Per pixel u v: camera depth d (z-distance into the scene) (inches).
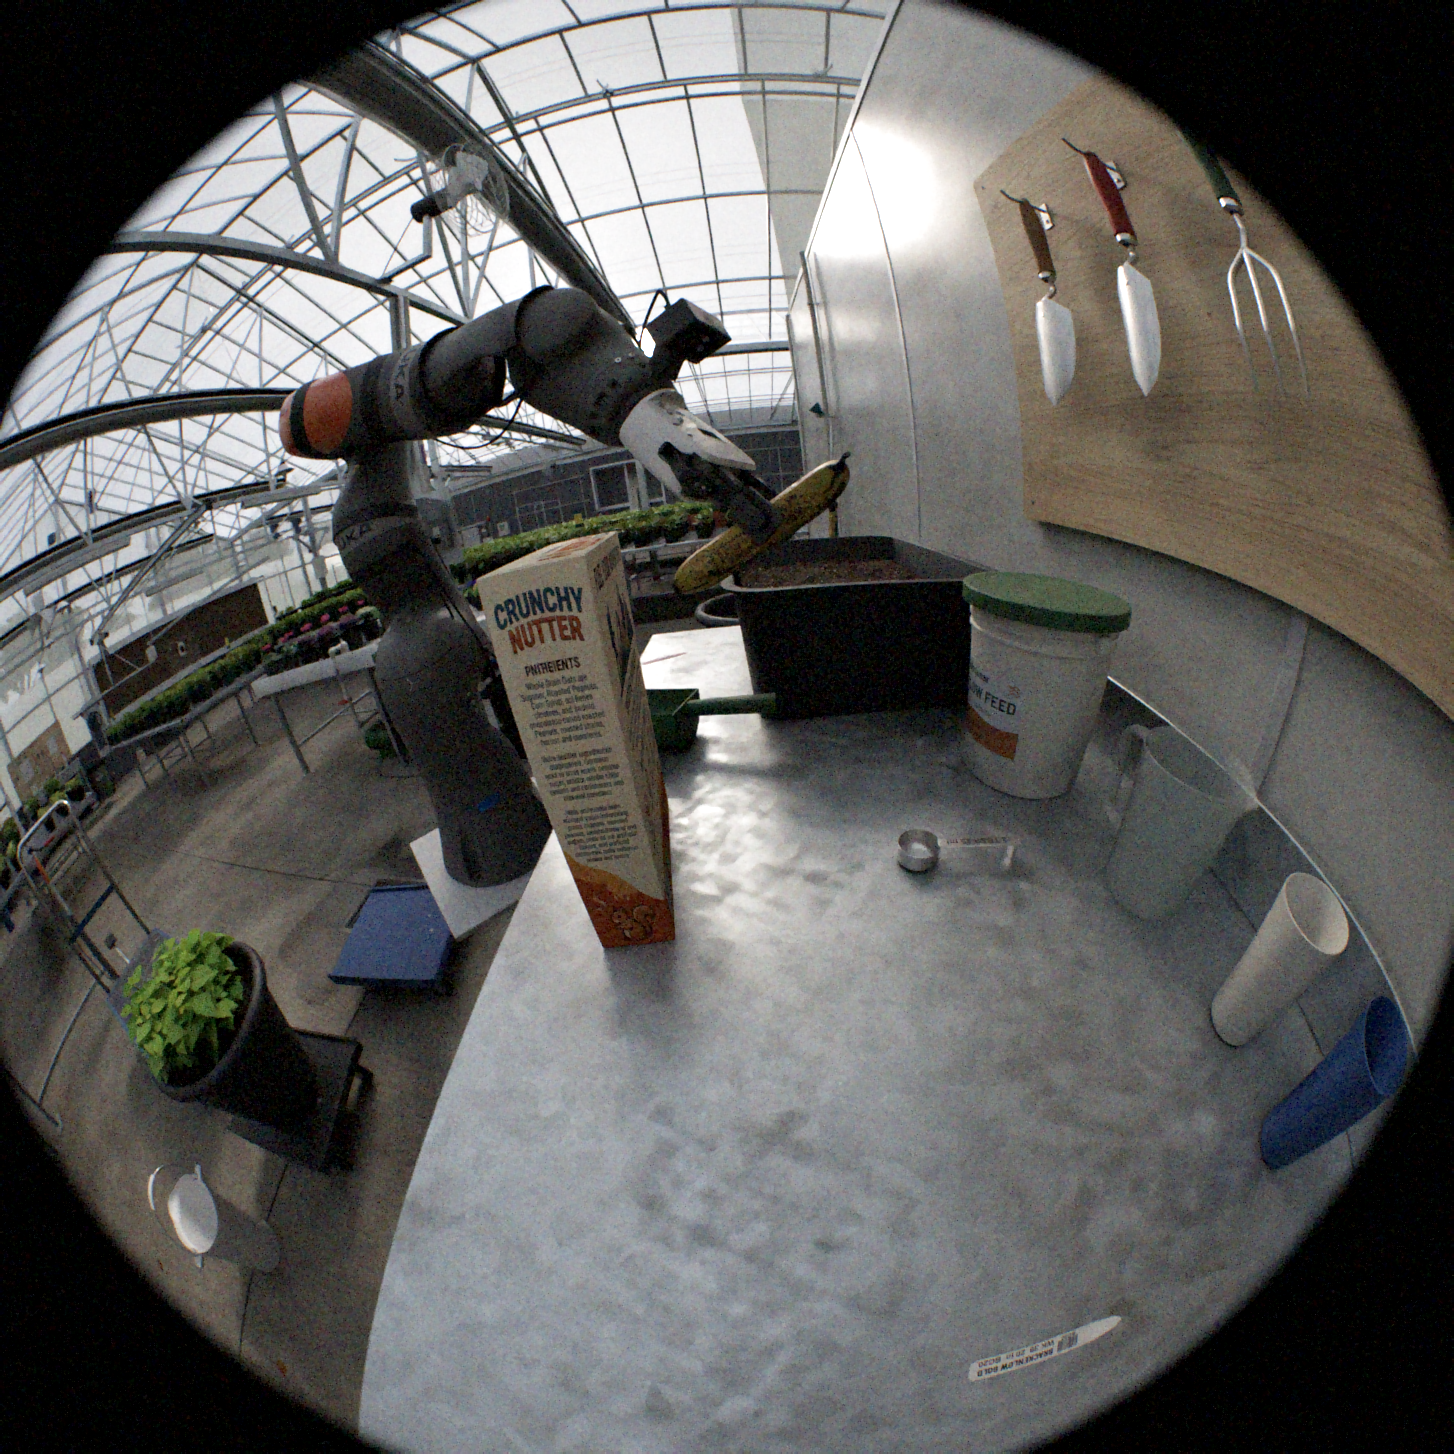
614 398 13.78
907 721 25.58
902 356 37.37
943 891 14.93
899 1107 8.94
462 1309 4.25
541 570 9.18
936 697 26.22
